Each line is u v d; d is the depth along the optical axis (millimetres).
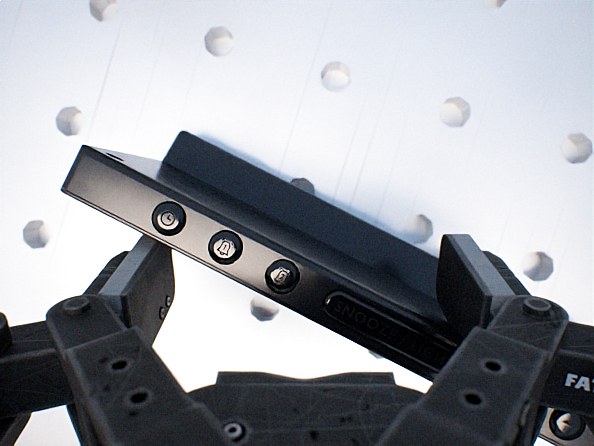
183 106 210
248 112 209
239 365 211
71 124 224
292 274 124
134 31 210
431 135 205
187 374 212
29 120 213
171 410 69
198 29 209
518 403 70
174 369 212
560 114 203
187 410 67
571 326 105
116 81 211
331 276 125
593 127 203
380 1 205
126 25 210
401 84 206
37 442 215
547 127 203
